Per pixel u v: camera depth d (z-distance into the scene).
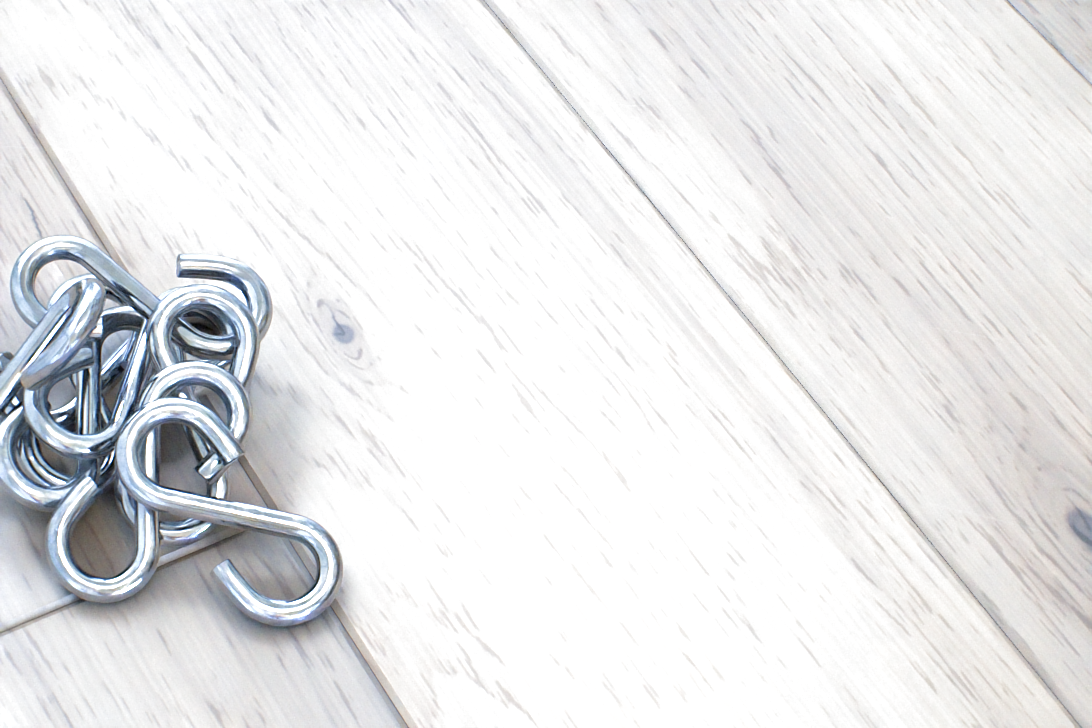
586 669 0.812
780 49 0.995
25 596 0.825
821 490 0.859
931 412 0.881
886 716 0.802
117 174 0.946
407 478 0.859
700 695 0.806
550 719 0.800
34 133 0.964
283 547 0.840
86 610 0.823
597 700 0.805
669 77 0.984
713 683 0.809
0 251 0.921
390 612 0.824
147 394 0.833
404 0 1.009
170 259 0.919
